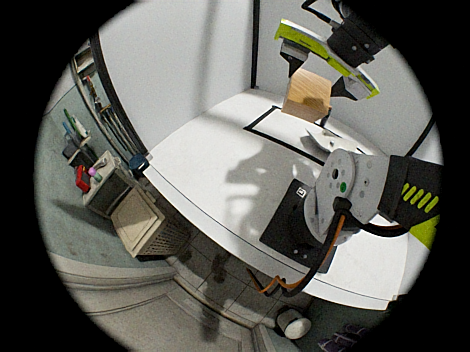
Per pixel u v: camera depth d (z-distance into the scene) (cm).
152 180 26.9
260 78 51.8
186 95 32.5
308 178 26.8
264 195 24.7
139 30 8.4
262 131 35.7
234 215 22.6
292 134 35.4
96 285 15.4
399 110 17.7
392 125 24.4
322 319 39.0
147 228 53.1
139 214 56.9
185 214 22.8
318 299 61.8
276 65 42.2
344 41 5.0
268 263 18.1
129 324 13.0
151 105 25.1
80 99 38.2
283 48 10.7
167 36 14.8
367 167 6.9
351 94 13.0
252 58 43.2
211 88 38.7
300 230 15.9
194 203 23.8
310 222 13.5
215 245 99.1
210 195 24.7
